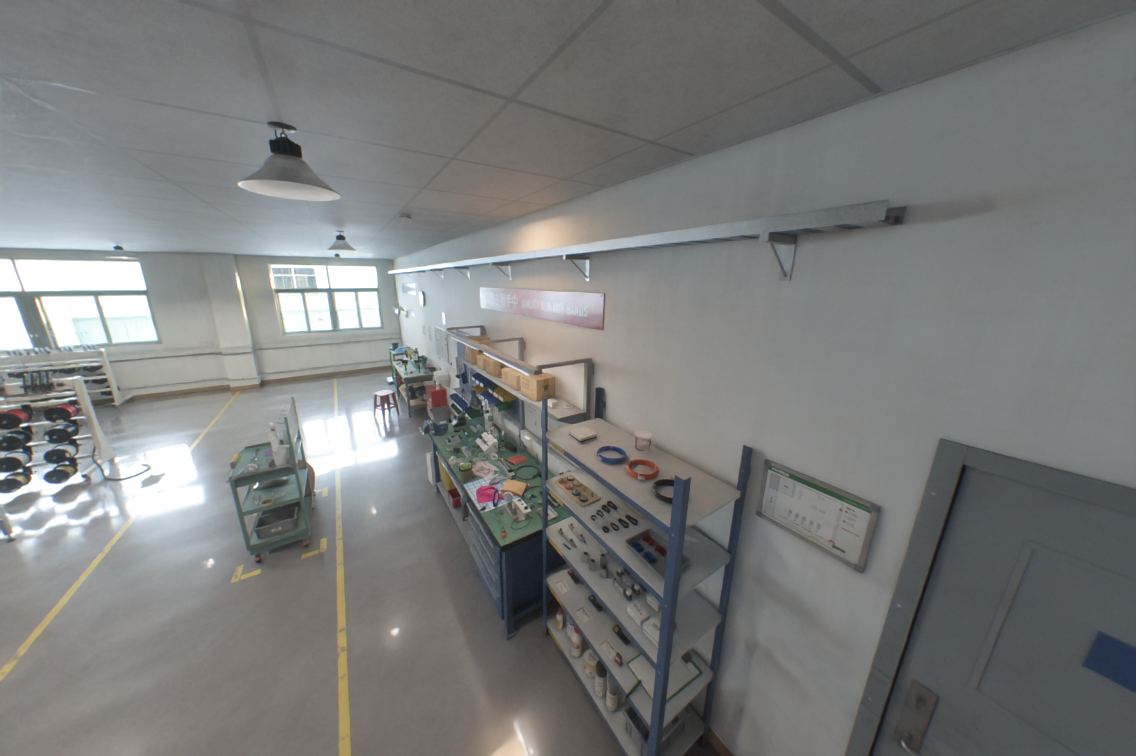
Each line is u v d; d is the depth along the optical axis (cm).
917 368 100.8
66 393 422.0
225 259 721.1
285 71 89.2
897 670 116.2
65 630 245.0
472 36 76.2
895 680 119.3
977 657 98.7
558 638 228.7
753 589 153.8
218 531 341.5
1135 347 72.7
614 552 161.4
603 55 82.6
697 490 150.8
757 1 66.5
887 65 86.2
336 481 426.4
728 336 148.8
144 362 709.6
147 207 258.6
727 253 144.5
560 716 197.3
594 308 223.0
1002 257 85.6
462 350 476.0
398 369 652.3
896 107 97.8
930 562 102.9
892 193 100.6
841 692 128.8
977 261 89.0
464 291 443.3
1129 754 80.0
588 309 228.4
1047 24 72.3
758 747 161.8
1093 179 74.3
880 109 100.5
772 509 141.2
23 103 105.7
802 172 118.6
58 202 242.3
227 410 656.7
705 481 157.6
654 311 181.8
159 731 190.4
